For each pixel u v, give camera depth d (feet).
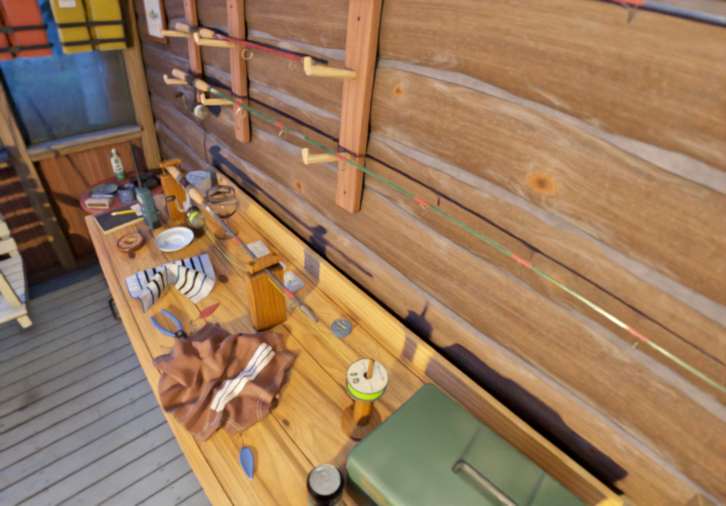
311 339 2.719
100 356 5.128
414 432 1.686
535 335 1.880
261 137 3.362
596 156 1.343
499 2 1.372
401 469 1.533
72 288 6.155
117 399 4.627
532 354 1.950
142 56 5.568
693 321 1.266
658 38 1.030
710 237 1.125
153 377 2.259
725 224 1.080
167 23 4.245
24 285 4.263
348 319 2.927
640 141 1.225
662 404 1.460
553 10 1.238
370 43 1.869
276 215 3.663
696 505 1.436
